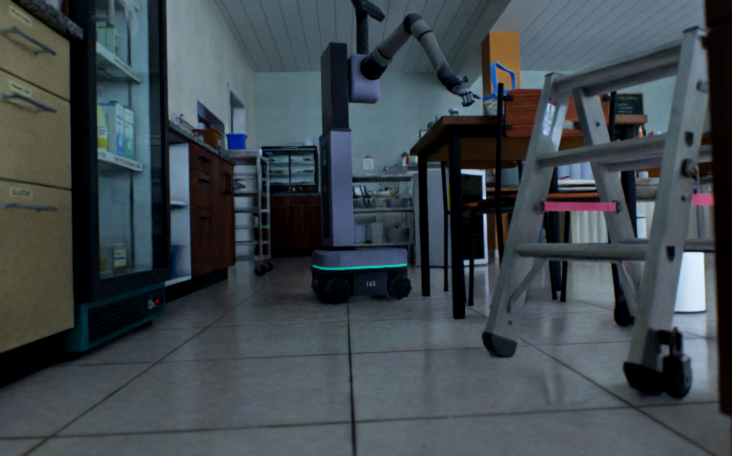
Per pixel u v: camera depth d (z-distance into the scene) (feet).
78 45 4.688
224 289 10.612
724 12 2.026
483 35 20.111
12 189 3.736
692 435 2.695
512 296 4.441
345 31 21.497
